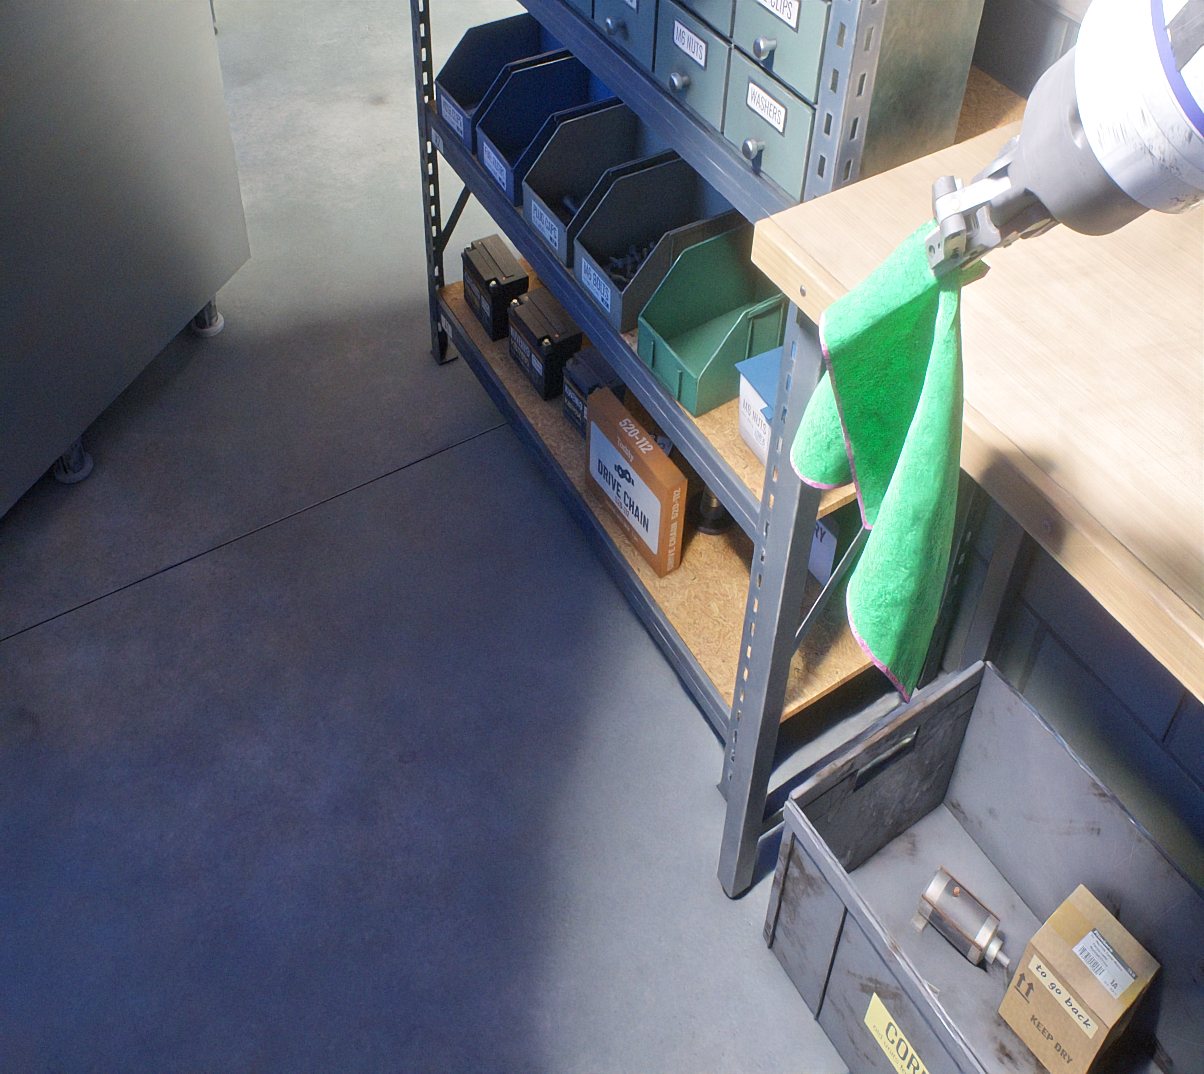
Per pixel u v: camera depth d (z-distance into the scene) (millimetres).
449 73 2088
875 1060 1441
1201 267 1055
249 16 3494
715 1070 1507
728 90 1296
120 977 1555
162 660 1903
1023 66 1479
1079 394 926
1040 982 1472
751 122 1275
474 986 1567
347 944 1598
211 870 1662
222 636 1941
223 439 2259
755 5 1214
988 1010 1566
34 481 2028
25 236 1885
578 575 2064
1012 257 1053
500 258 2262
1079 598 1639
